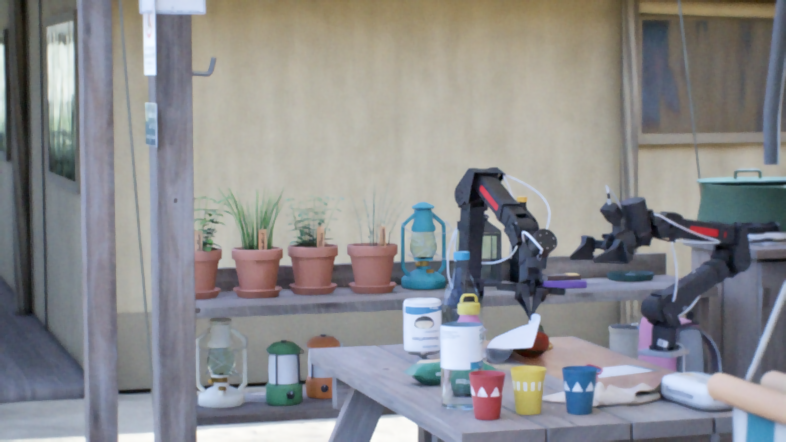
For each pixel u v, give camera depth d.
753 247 5.709
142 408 8.286
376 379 4.331
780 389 1.900
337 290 5.684
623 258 4.515
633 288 5.699
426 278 5.693
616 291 5.647
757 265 5.715
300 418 5.420
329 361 4.638
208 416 5.342
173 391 4.441
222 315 5.306
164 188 4.399
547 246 4.692
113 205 5.640
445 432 3.774
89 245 5.628
